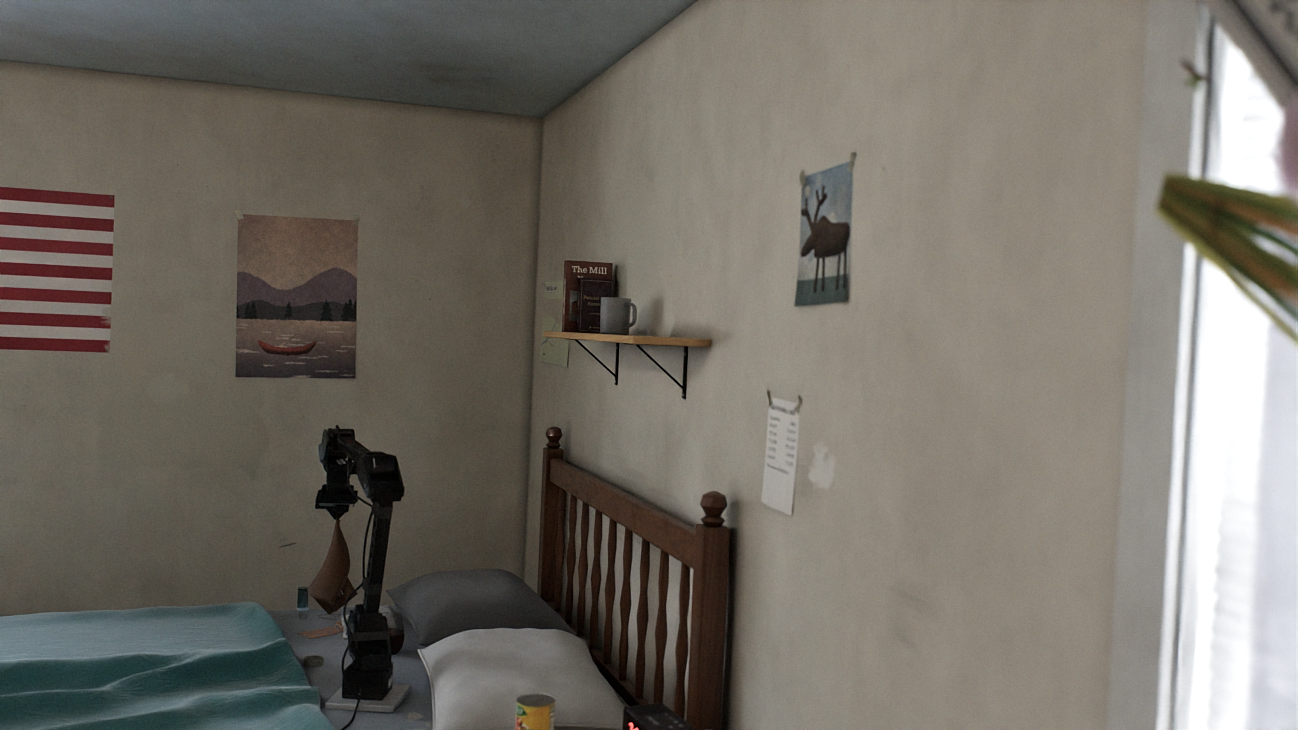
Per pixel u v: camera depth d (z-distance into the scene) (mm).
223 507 3983
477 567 4289
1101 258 1336
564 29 3004
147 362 3882
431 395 4204
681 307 2733
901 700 1725
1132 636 1245
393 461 2603
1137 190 1261
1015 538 1473
